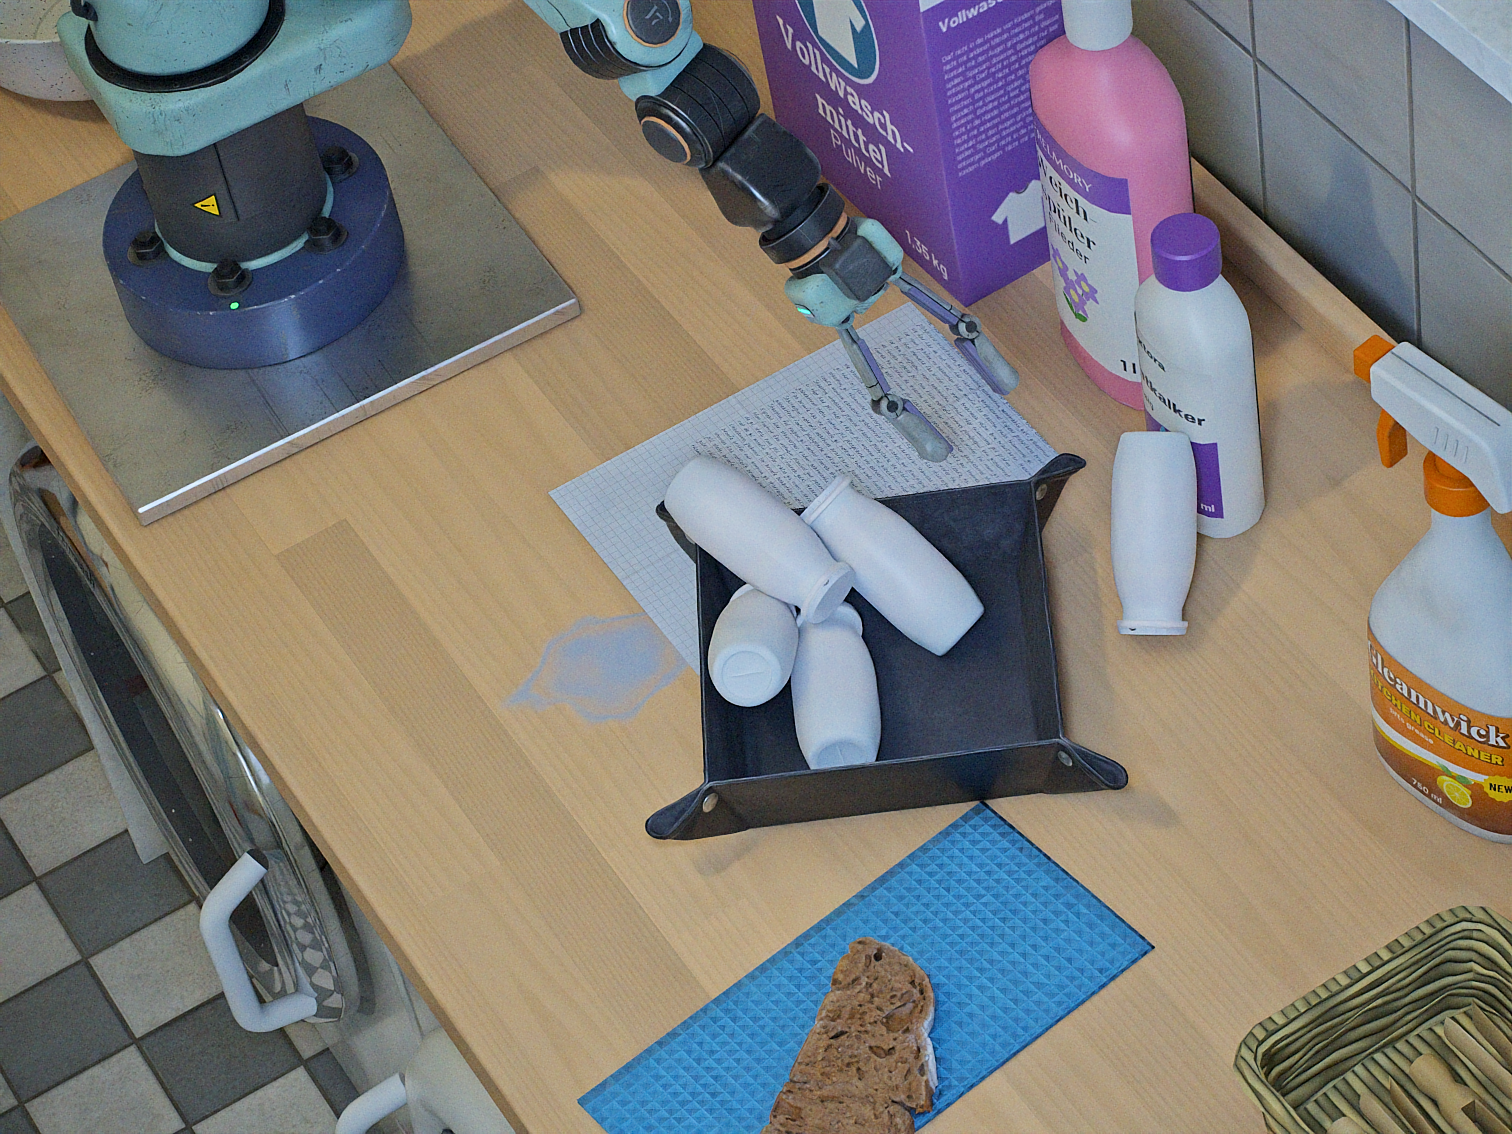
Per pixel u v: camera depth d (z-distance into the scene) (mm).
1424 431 1838
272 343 2319
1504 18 1433
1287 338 2244
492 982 2024
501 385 2312
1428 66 2144
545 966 2026
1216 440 2092
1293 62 2285
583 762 2113
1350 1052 1899
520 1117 1969
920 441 2031
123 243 2352
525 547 2223
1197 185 2293
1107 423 2220
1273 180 2383
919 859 2033
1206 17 2359
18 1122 3149
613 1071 1977
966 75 2186
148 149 2237
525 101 2477
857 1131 1914
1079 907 1998
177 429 2307
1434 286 2262
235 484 2290
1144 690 2089
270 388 2318
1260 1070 1846
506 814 2097
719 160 1969
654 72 1949
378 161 2367
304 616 2213
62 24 2274
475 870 2075
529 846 2080
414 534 2243
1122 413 2224
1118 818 2035
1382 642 1952
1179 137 2090
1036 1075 1938
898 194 2297
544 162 2436
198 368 2338
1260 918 1980
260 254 2316
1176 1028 1944
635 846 2069
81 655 2937
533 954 2032
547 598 2195
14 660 3484
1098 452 2207
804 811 2050
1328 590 2116
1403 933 1961
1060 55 2101
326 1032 3093
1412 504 2147
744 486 2095
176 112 2214
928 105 2194
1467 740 1938
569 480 2253
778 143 1975
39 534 2818
